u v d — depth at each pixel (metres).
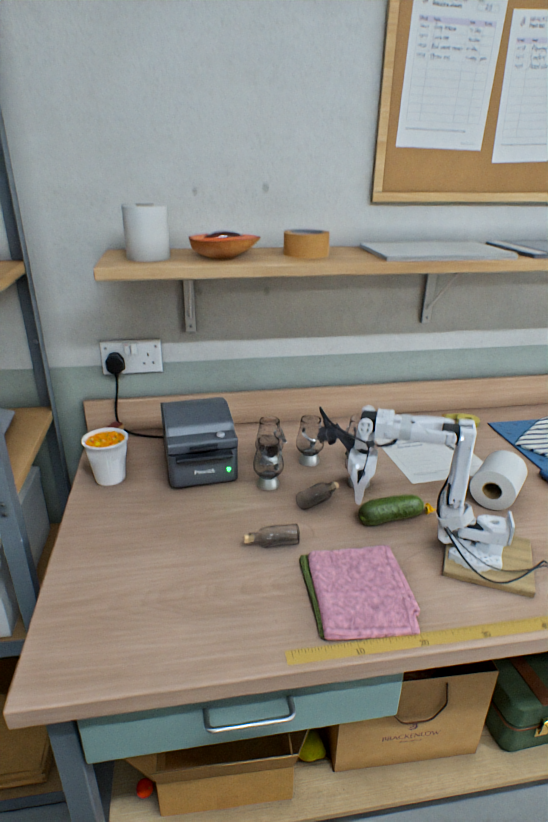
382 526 1.044
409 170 1.239
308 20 1.089
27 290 1.214
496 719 1.332
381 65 1.146
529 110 1.225
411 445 1.341
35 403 1.341
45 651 0.773
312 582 0.888
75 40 1.039
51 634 0.800
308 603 0.862
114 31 1.043
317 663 0.760
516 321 1.469
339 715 0.854
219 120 1.139
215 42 1.078
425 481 1.191
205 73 1.098
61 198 1.153
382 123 1.180
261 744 1.331
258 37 1.087
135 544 0.988
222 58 1.092
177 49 1.073
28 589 1.072
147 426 1.396
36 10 1.010
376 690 0.842
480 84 1.184
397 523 1.054
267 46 1.096
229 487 1.161
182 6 1.044
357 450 0.923
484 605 0.862
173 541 0.997
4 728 1.447
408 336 1.434
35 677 0.734
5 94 1.057
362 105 1.173
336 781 1.260
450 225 1.322
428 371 1.491
